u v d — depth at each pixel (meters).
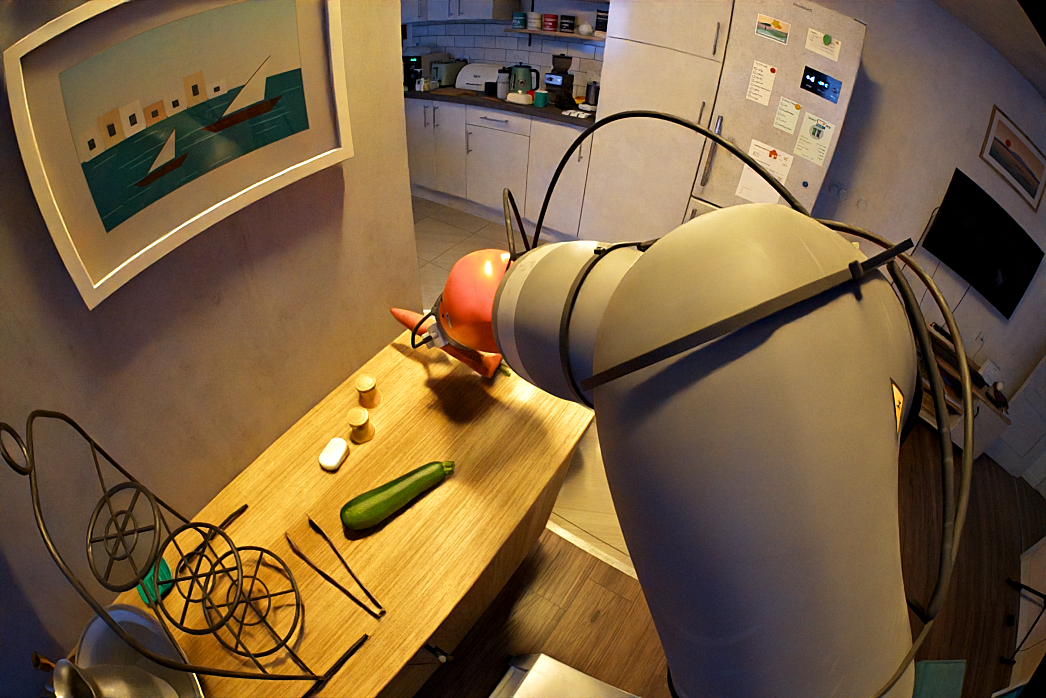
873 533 0.070
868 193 1.550
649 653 1.006
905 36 0.820
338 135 0.476
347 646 0.424
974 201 0.967
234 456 0.574
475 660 1.000
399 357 0.809
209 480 0.536
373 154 0.571
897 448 0.083
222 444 0.543
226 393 0.520
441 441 0.677
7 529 0.170
